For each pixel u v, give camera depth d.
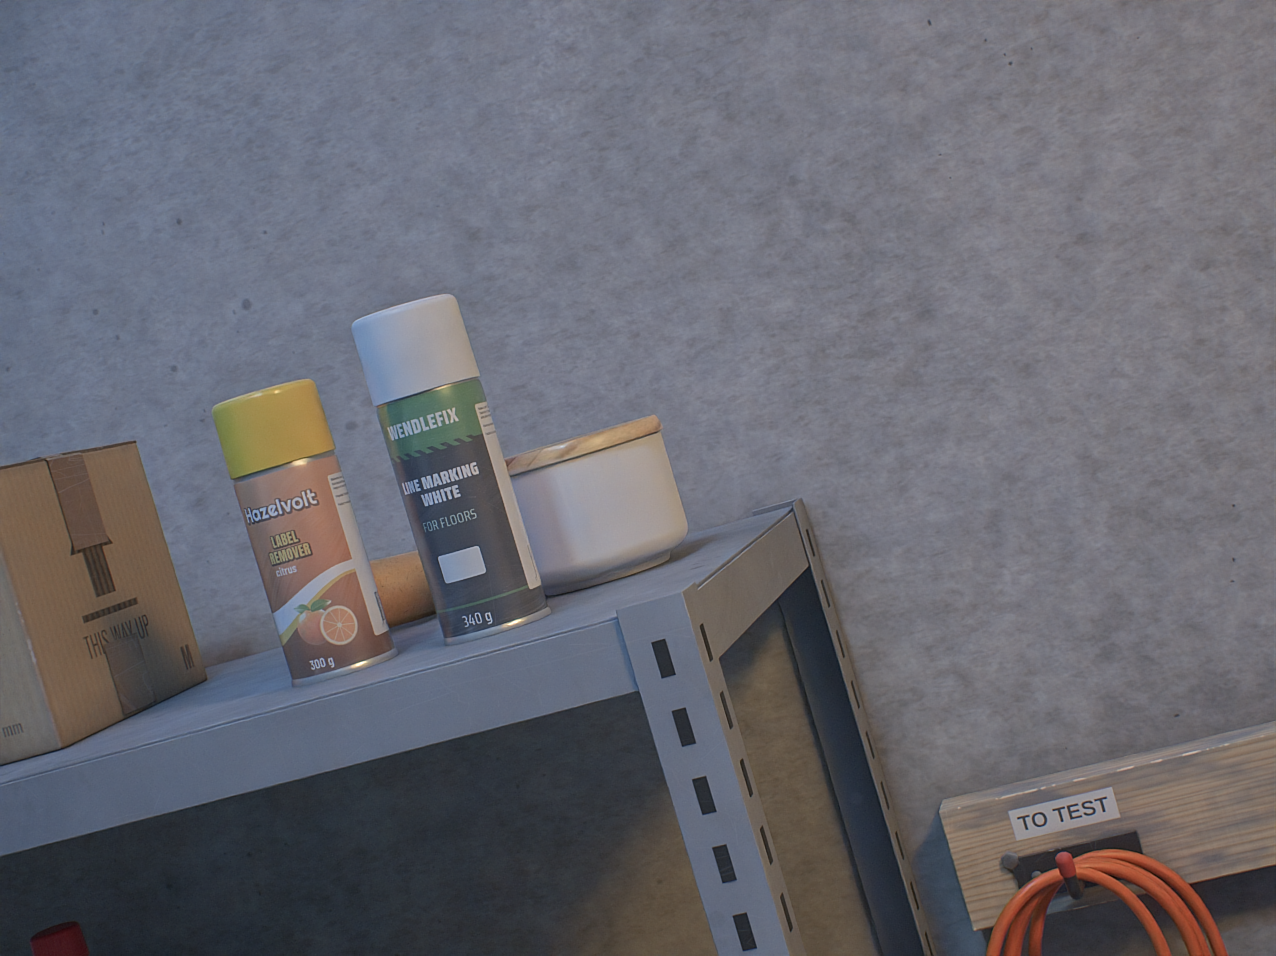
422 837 1.649
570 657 1.147
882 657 1.556
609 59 1.558
